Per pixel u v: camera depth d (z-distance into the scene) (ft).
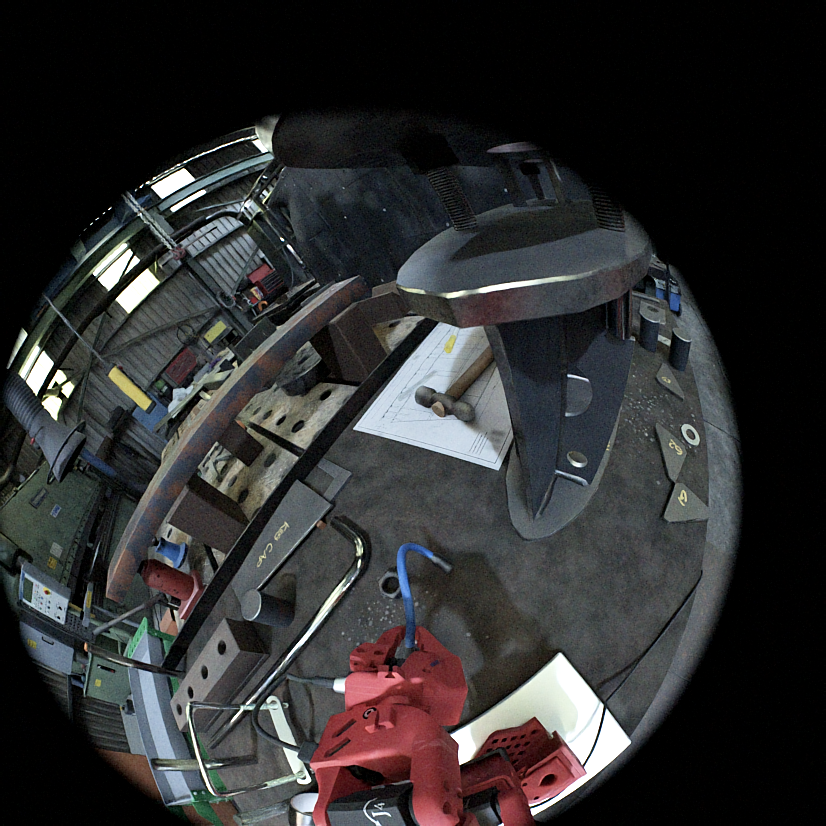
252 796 0.618
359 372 2.182
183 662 1.372
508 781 0.246
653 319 0.658
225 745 0.873
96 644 4.377
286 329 1.694
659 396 0.720
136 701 1.789
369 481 1.413
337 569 1.218
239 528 1.833
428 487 1.214
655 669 0.328
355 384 2.502
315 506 1.432
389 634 0.598
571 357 0.494
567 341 0.467
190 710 0.535
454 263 0.241
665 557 0.496
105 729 3.653
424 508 1.167
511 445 1.100
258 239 10.534
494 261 0.200
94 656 3.925
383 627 0.965
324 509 1.387
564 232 0.195
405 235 2.777
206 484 1.953
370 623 0.998
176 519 1.474
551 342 0.419
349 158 0.183
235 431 2.329
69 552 5.183
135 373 13.888
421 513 1.161
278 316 12.421
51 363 7.733
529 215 0.332
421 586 0.987
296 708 0.900
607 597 0.593
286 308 10.848
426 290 0.217
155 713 1.699
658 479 0.623
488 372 1.398
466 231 0.361
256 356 1.670
